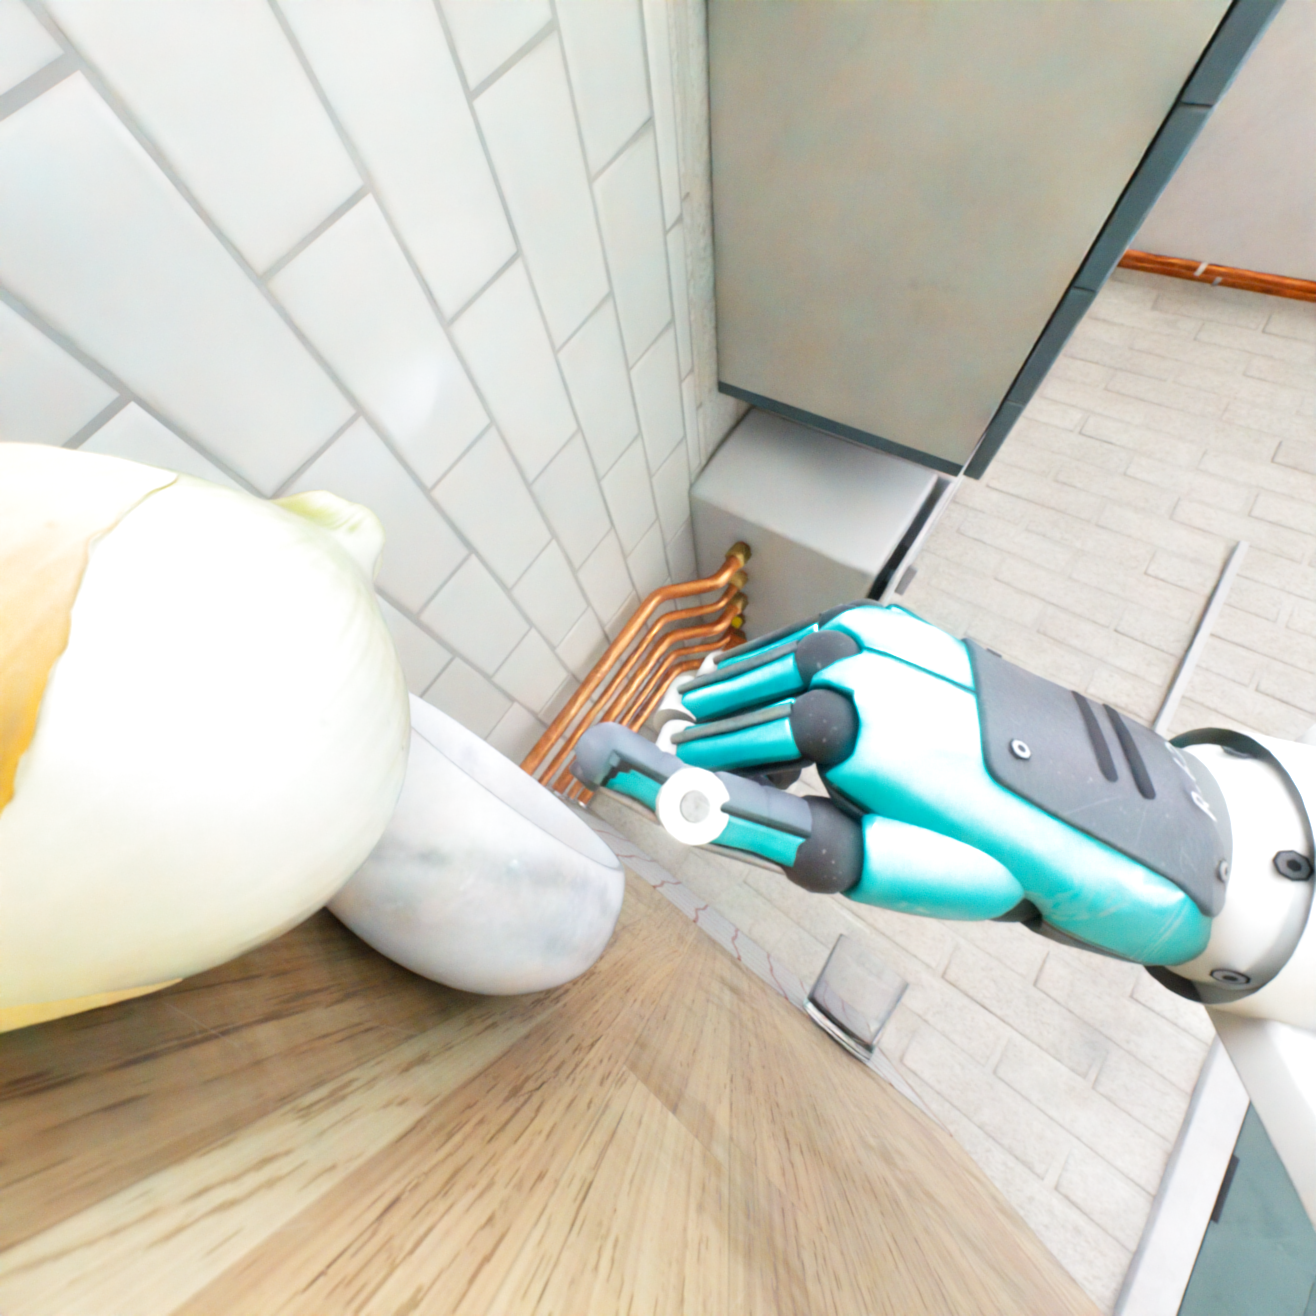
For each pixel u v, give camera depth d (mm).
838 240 439
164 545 56
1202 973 79
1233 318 1247
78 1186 60
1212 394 1185
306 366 277
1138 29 271
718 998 358
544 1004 177
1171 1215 711
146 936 56
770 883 976
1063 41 289
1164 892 71
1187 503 1098
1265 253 1250
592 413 484
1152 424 1184
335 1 218
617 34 323
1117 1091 778
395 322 302
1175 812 72
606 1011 208
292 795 60
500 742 657
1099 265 354
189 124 203
